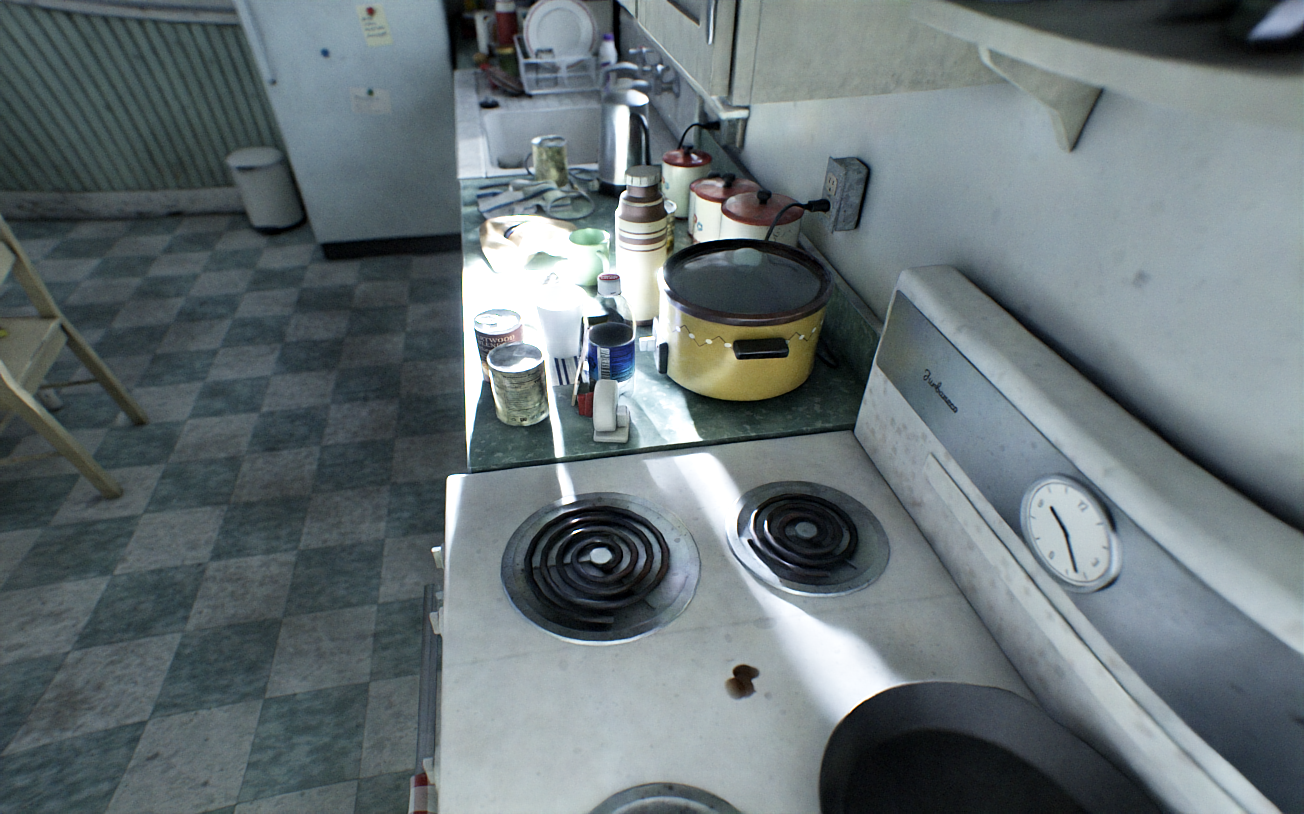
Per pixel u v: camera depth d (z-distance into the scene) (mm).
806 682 761
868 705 685
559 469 1020
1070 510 656
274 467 2325
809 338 1056
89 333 2969
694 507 957
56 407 2570
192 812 1530
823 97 749
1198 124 611
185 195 3799
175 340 2921
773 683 761
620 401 1132
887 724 697
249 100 3559
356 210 3271
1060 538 673
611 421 1020
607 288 1003
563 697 752
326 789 1546
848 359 1202
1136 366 676
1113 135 677
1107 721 666
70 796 1580
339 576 1978
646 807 668
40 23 3316
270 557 2036
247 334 2949
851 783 665
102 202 3772
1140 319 667
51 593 1967
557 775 692
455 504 970
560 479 1004
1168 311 641
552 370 1200
